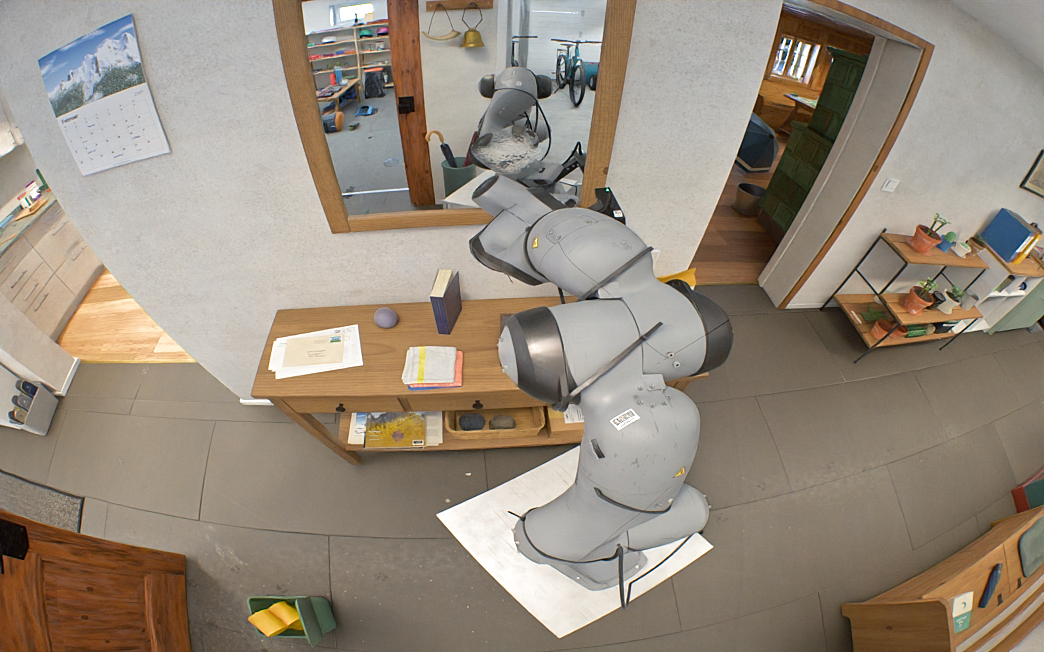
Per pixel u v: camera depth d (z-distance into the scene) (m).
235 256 0.978
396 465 1.612
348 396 0.986
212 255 0.961
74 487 1.257
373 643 1.036
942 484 1.435
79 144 0.548
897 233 1.774
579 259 0.397
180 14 0.384
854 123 1.380
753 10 0.505
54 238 1.817
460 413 1.583
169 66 0.483
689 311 0.391
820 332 2.194
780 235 2.740
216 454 1.557
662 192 0.940
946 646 0.451
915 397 1.849
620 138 0.802
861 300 2.151
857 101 1.304
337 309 1.177
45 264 1.759
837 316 2.295
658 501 0.388
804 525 1.396
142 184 0.714
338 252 1.021
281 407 1.060
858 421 1.761
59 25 0.255
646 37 0.586
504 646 1.070
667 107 0.733
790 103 4.851
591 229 0.407
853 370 1.996
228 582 1.129
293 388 0.982
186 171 0.721
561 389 0.366
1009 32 0.448
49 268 1.804
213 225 0.875
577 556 0.457
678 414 0.347
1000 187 1.393
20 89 0.336
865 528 1.340
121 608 0.653
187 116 0.601
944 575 0.848
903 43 0.871
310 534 1.355
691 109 0.736
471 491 1.549
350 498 1.489
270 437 1.652
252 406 1.756
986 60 0.721
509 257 0.558
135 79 0.472
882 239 1.732
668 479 0.363
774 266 2.279
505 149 0.795
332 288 1.138
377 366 1.043
